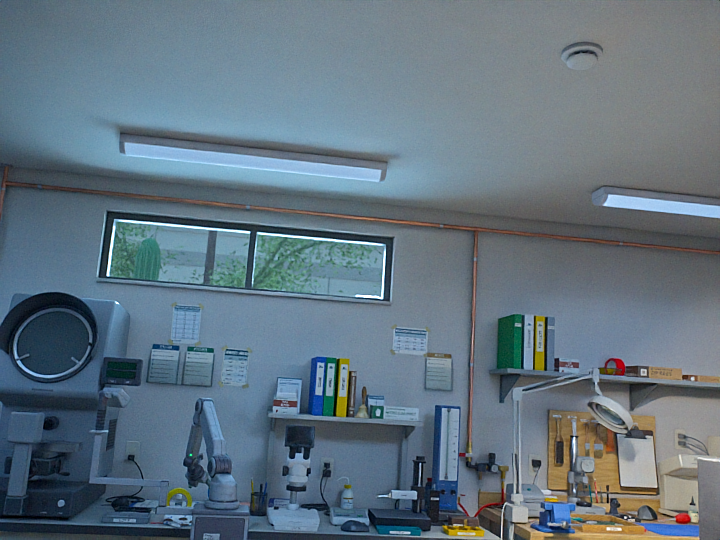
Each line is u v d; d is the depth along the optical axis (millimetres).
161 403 3678
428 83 2463
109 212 3852
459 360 3952
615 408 3465
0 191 3741
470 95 2538
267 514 3227
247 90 2615
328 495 3723
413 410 3555
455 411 3595
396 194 3825
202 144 3186
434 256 4035
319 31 2157
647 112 2587
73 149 3414
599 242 4158
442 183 3581
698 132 2739
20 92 2766
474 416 3910
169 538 2924
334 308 3898
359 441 3794
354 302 3924
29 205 3750
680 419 4086
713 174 3199
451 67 2335
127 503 3219
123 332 3521
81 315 3207
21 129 3182
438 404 3892
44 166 3720
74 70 2538
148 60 2423
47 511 2864
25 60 2482
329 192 3867
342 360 3549
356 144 3104
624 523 3355
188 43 2284
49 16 2169
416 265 4010
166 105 2804
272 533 2930
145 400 3668
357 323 3903
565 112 2632
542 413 3971
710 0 1869
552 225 4176
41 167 3742
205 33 2213
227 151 3197
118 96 2745
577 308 4109
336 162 3265
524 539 3328
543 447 3938
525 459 3911
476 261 4020
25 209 3744
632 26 2019
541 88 2447
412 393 3881
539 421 3960
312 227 3958
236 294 3832
